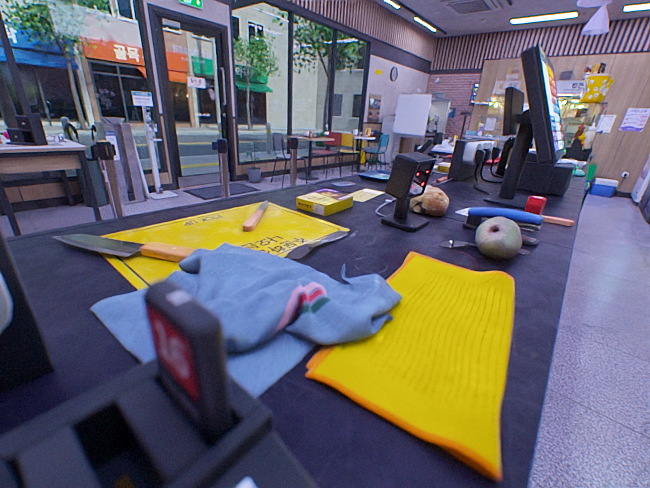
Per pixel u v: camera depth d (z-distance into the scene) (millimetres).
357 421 231
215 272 377
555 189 1046
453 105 8725
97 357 273
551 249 585
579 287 2321
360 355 289
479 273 456
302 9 4929
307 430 222
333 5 5345
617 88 5376
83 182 3233
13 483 125
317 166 6371
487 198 925
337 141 5706
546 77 744
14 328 228
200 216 634
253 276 416
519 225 605
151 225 571
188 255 432
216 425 153
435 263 485
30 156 2277
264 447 162
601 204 5033
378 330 324
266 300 327
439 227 666
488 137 6568
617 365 1567
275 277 402
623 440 1186
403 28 7167
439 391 253
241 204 735
